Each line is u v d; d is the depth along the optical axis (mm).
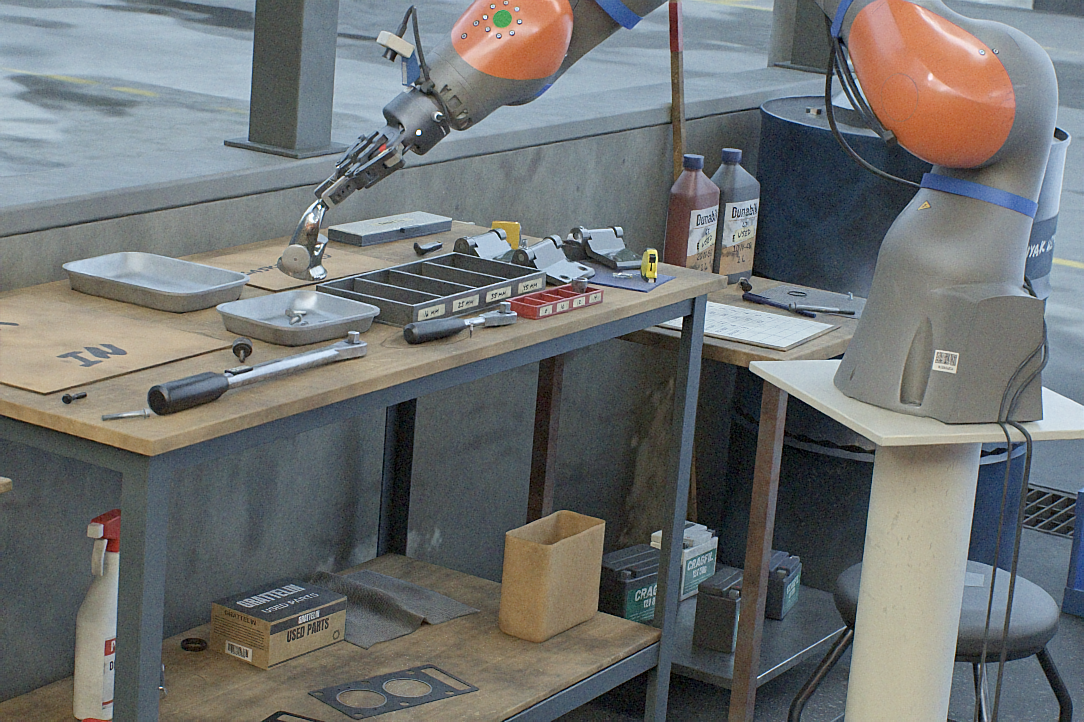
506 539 3620
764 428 3841
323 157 3719
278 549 3817
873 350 2930
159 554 2644
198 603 3672
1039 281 4663
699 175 4165
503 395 4291
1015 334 2857
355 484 3960
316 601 3515
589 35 3114
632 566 4121
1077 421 2926
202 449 2680
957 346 2859
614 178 4470
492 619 3706
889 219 4510
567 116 4311
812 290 4308
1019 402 2883
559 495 4525
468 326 3129
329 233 3622
